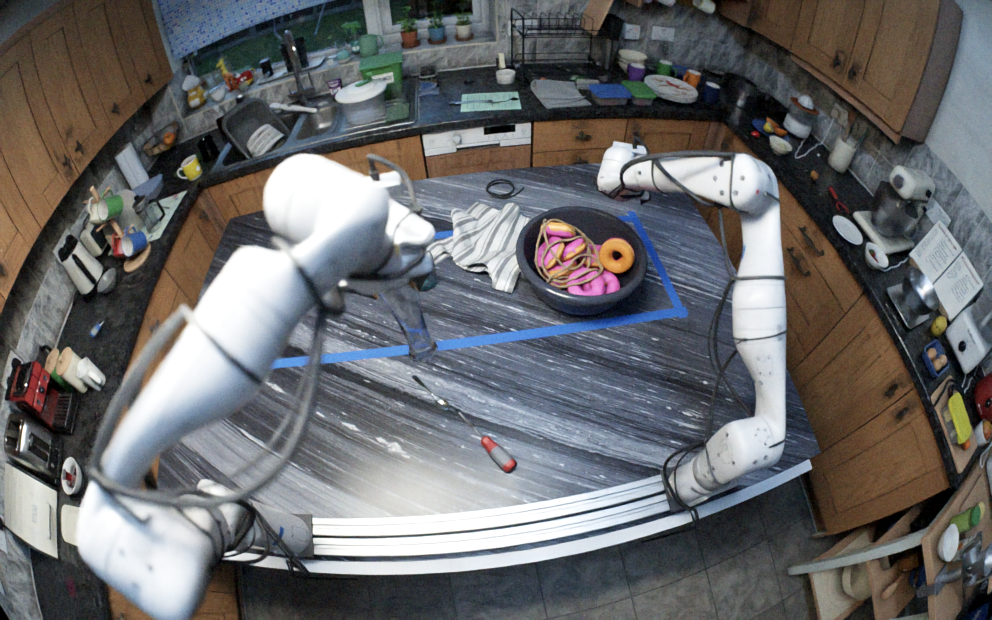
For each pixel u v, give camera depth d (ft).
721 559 4.065
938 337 2.594
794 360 4.579
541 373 3.316
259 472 2.714
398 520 2.460
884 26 2.252
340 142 4.585
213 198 4.700
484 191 4.773
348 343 3.501
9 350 1.680
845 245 3.420
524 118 4.861
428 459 2.874
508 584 4.106
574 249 3.605
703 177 1.849
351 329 3.593
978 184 2.029
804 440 2.774
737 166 1.648
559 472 2.805
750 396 3.091
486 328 3.591
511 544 2.370
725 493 2.596
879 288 3.036
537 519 2.476
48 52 1.288
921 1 1.425
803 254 4.190
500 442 2.960
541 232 3.569
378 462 2.846
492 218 4.455
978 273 2.289
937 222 2.839
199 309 0.700
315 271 0.824
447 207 4.603
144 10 2.971
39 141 1.685
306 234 0.872
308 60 5.730
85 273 2.814
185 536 0.571
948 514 1.504
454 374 3.318
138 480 0.561
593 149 5.509
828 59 3.459
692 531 4.373
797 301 4.453
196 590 0.493
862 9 2.442
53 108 1.775
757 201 1.671
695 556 4.150
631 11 5.384
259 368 0.750
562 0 5.163
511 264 3.911
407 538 2.382
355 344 3.495
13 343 1.775
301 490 2.660
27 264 2.116
